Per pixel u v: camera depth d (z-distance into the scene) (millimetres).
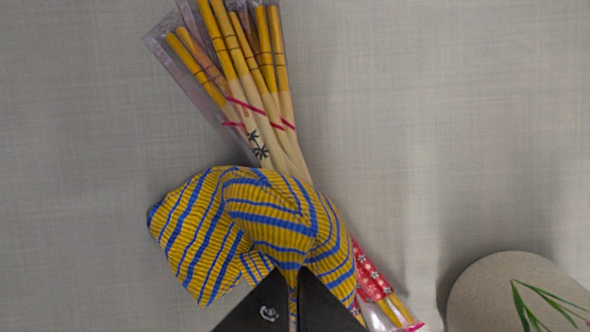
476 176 206
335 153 203
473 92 201
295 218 147
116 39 194
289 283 145
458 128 203
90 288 210
